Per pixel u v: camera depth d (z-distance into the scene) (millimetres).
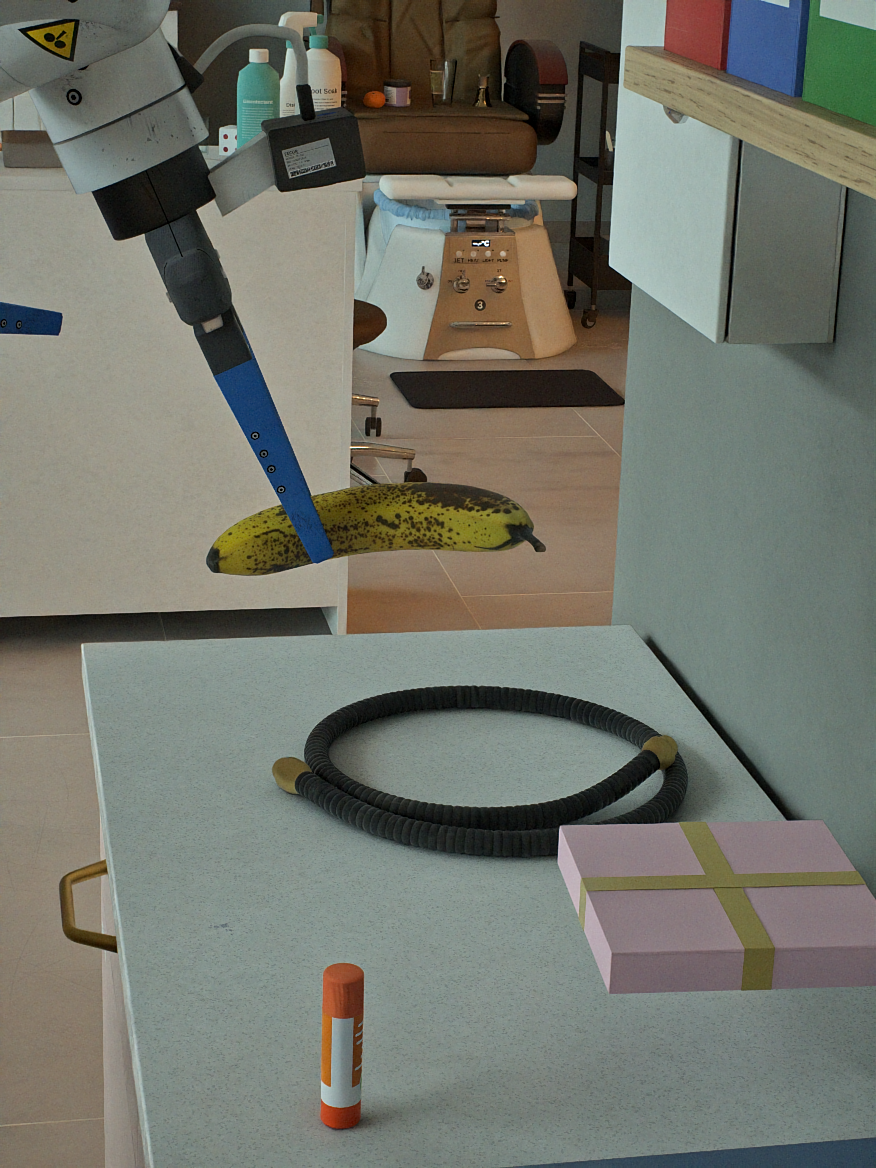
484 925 1378
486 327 6743
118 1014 1643
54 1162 2725
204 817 1511
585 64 7250
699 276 1473
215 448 4273
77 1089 2881
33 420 4190
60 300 4131
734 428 1664
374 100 7277
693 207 1481
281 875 1433
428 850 1475
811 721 1525
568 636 1869
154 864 1442
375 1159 1135
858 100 916
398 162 7156
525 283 6788
